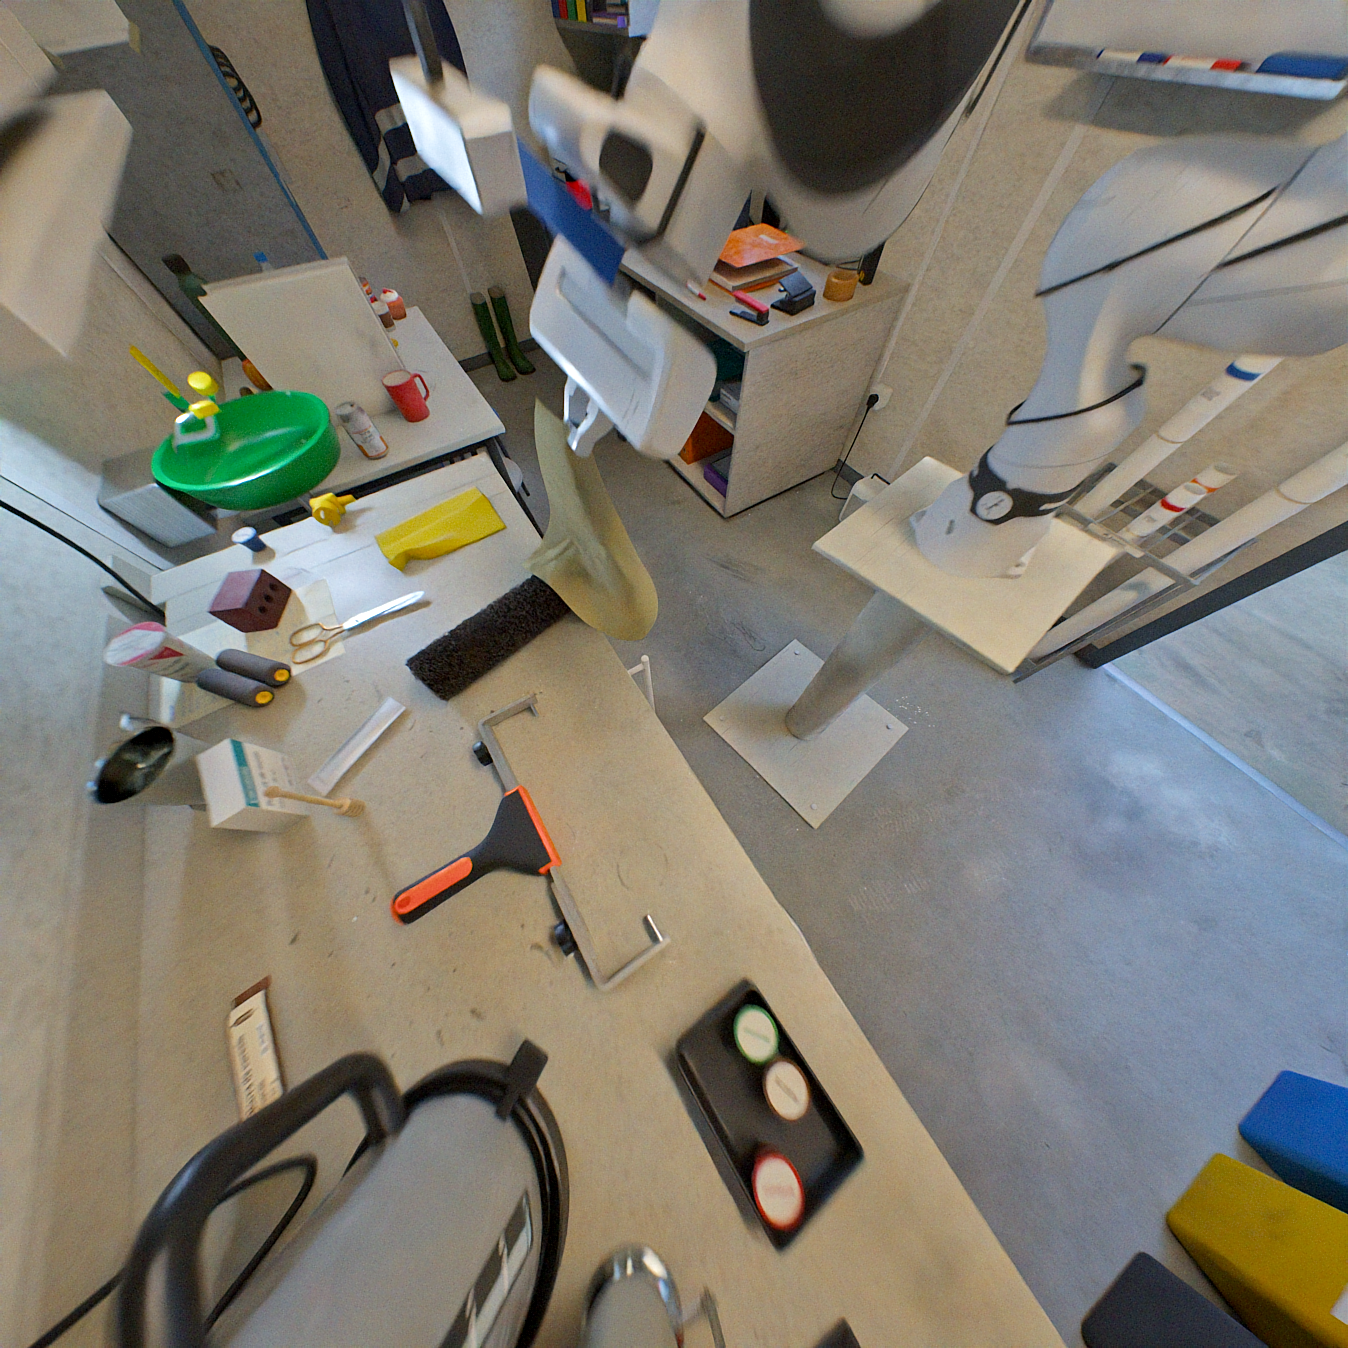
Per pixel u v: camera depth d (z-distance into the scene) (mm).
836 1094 321
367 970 374
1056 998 1026
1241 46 748
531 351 2746
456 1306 199
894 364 1541
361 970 374
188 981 376
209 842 435
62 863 383
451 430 1062
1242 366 782
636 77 213
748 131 217
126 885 405
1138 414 408
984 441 1409
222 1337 166
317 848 427
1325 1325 640
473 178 175
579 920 364
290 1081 340
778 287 1381
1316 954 1044
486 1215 238
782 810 1270
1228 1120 912
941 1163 301
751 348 1235
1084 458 438
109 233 1086
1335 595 1557
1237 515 877
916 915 1123
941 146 188
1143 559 996
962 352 1339
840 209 200
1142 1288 783
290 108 1658
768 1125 312
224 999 369
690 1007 351
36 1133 295
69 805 409
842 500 1922
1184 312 334
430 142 193
